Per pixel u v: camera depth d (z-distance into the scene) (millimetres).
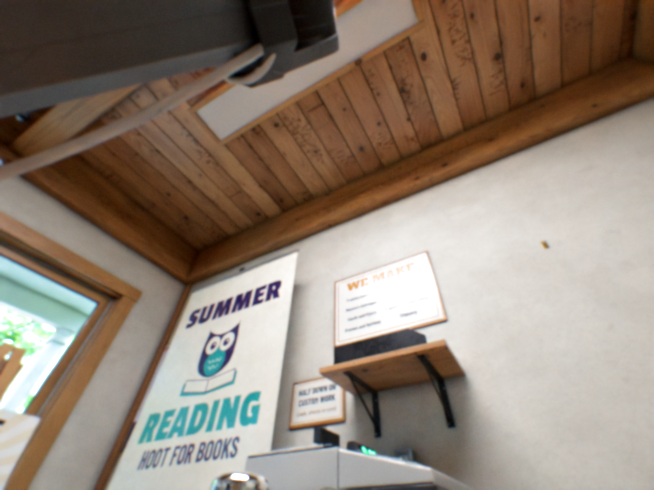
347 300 1506
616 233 1096
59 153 132
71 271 1764
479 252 1326
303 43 206
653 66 1440
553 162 1446
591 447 784
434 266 1396
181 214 2296
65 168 1850
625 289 972
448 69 1598
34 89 126
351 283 1568
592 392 851
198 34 144
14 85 122
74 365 1638
